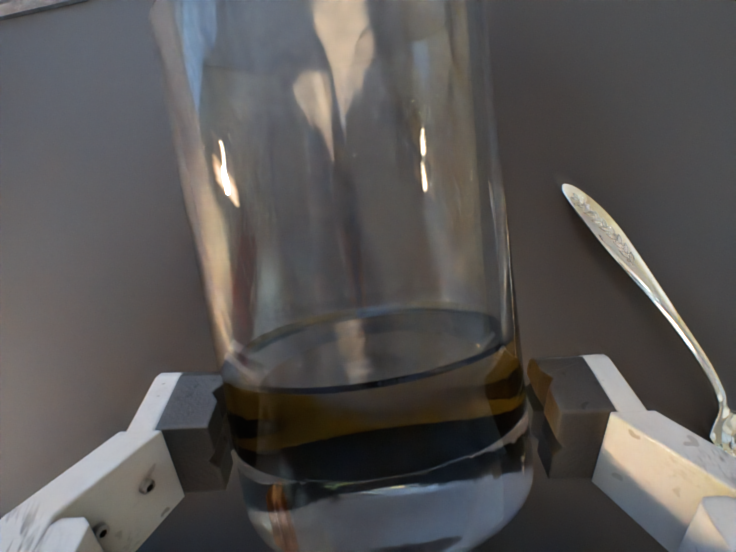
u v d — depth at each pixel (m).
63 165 0.203
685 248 0.196
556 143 0.210
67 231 0.194
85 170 0.203
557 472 0.090
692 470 0.071
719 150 0.210
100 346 0.181
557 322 0.186
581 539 0.163
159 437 0.084
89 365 0.178
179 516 0.164
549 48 0.225
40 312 0.184
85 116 0.211
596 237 0.188
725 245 0.196
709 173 0.206
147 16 0.227
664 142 0.211
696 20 0.231
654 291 0.178
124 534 0.081
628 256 0.184
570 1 0.234
